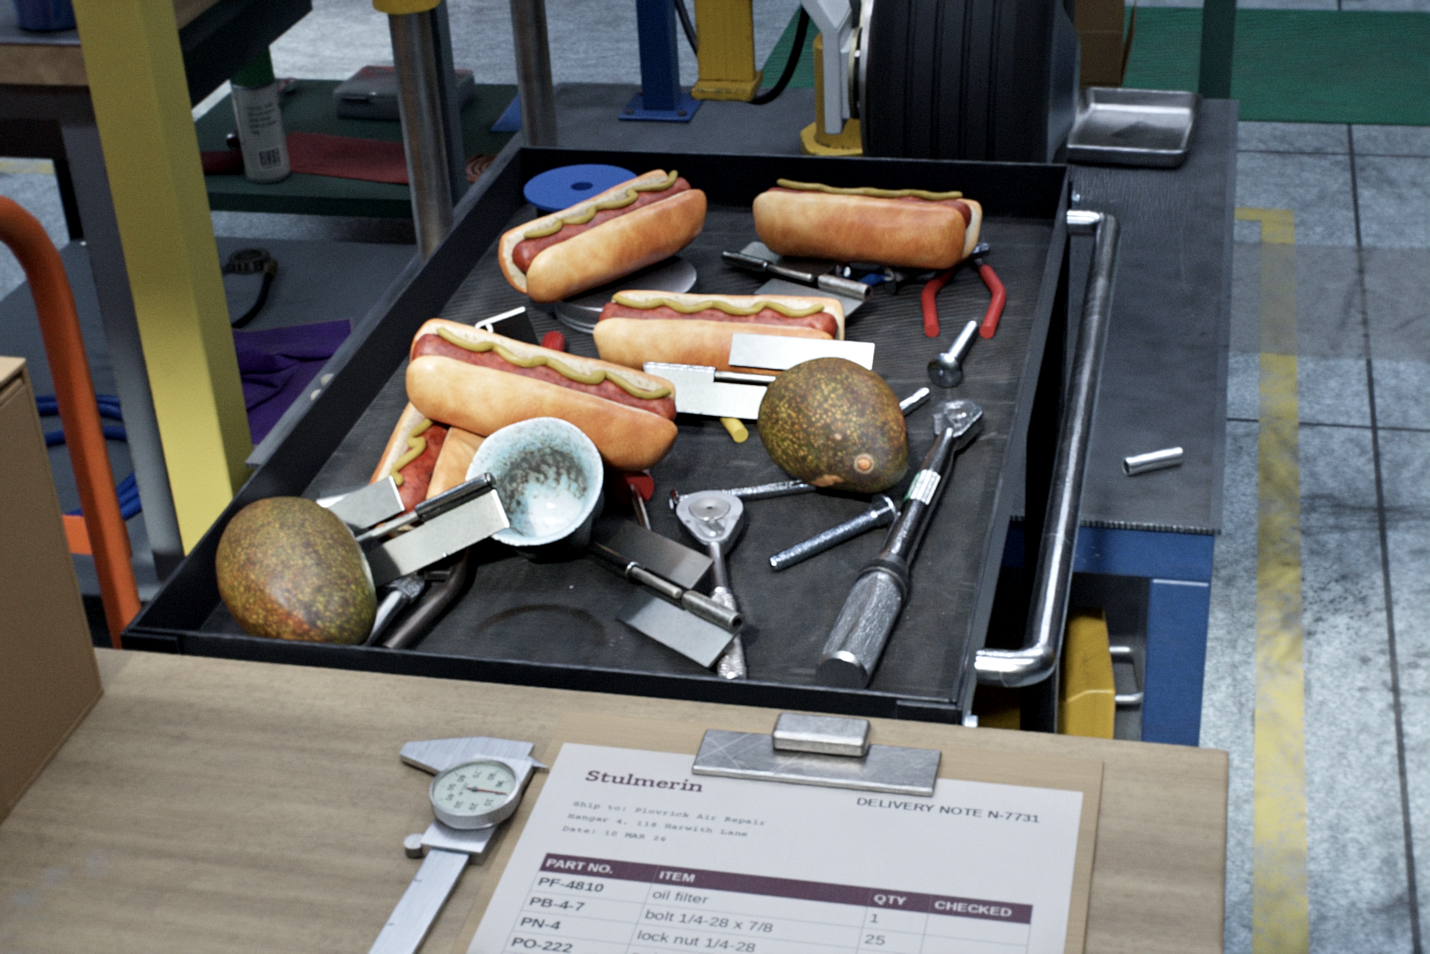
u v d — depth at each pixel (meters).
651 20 2.571
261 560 1.031
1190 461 1.830
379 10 1.936
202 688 0.961
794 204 1.414
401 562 1.117
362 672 0.966
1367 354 2.958
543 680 1.004
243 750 0.919
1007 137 1.847
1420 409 2.816
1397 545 2.533
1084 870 0.820
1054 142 2.014
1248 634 2.390
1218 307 2.086
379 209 3.062
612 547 1.142
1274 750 2.205
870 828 0.847
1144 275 2.158
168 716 0.944
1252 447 2.752
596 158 1.574
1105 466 1.830
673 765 0.889
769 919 0.804
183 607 1.096
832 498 1.196
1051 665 1.010
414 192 2.032
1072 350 2.022
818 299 1.298
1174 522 1.746
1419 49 3.999
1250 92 3.849
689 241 1.425
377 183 3.105
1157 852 0.831
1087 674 1.977
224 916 0.827
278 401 2.562
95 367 2.671
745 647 1.073
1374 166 3.538
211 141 3.291
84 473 1.916
